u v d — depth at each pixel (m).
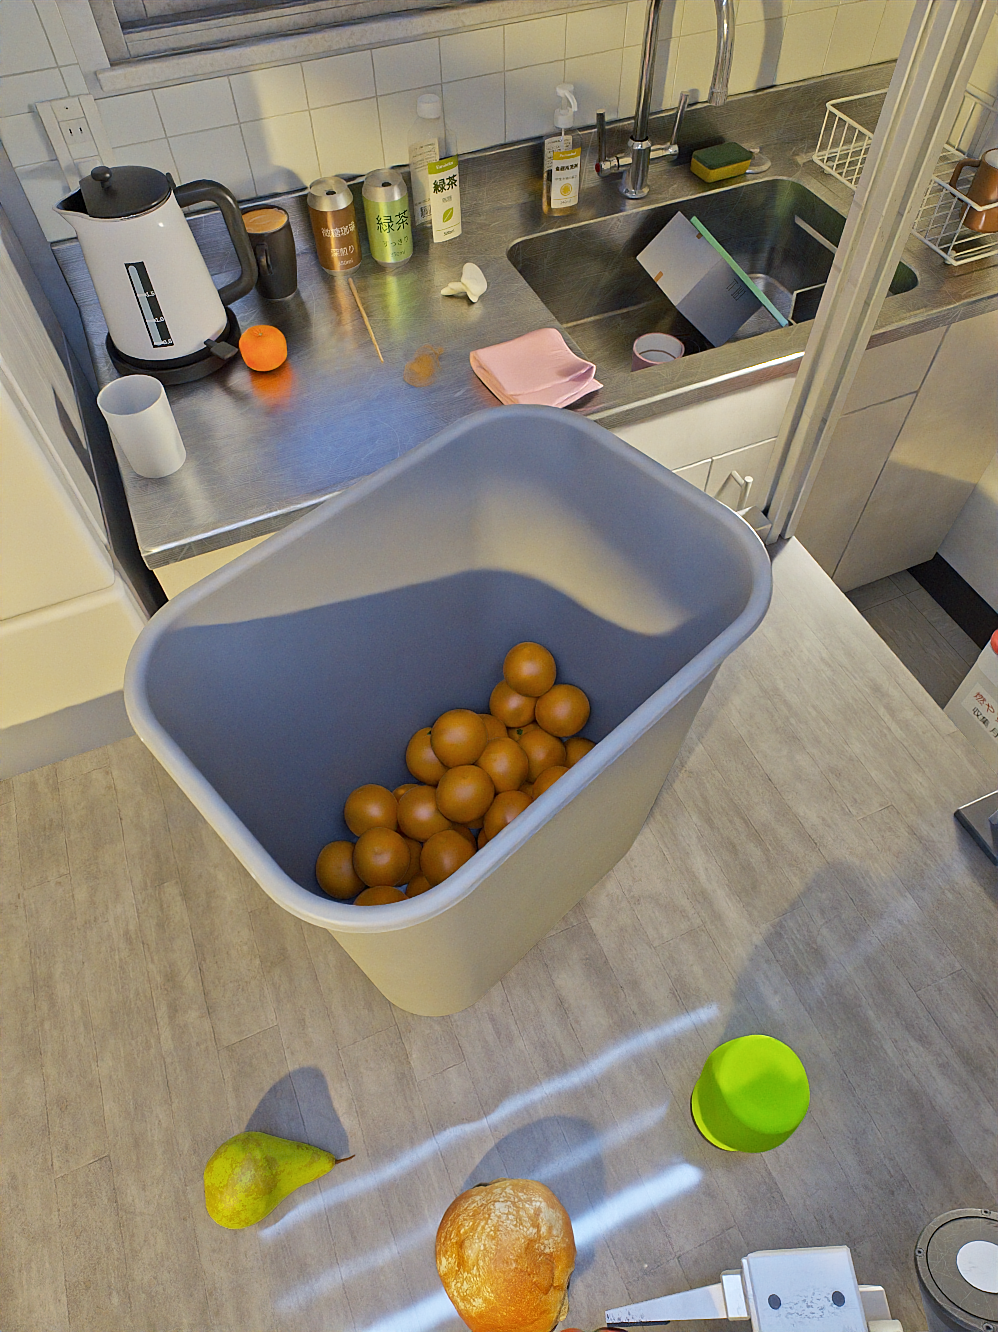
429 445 0.590
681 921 0.780
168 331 1.148
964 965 0.755
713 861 0.812
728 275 1.403
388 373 1.207
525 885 0.552
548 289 1.498
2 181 1.161
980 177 1.325
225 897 0.797
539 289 1.490
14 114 1.107
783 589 1.003
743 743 0.886
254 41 1.160
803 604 0.990
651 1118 0.689
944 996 0.740
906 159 0.677
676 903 0.790
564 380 1.156
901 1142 0.677
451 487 0.628
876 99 1.605
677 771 0.868
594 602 0.710
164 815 0.846
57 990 0.751
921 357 1.373
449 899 0.407
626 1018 0.732
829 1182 0.662
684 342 1.528
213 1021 0.734
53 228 1.224
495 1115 0.691
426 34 1.235
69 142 1.147
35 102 1.107
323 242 1.300
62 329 1.340
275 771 0.669
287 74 1.198
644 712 0.464
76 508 0.914
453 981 0.605
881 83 1.583
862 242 0.742
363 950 0.500
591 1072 0.709
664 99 1.450
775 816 0.838
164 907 0.792
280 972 0.757
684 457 1.321
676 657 0.665
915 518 1.783
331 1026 0.731
